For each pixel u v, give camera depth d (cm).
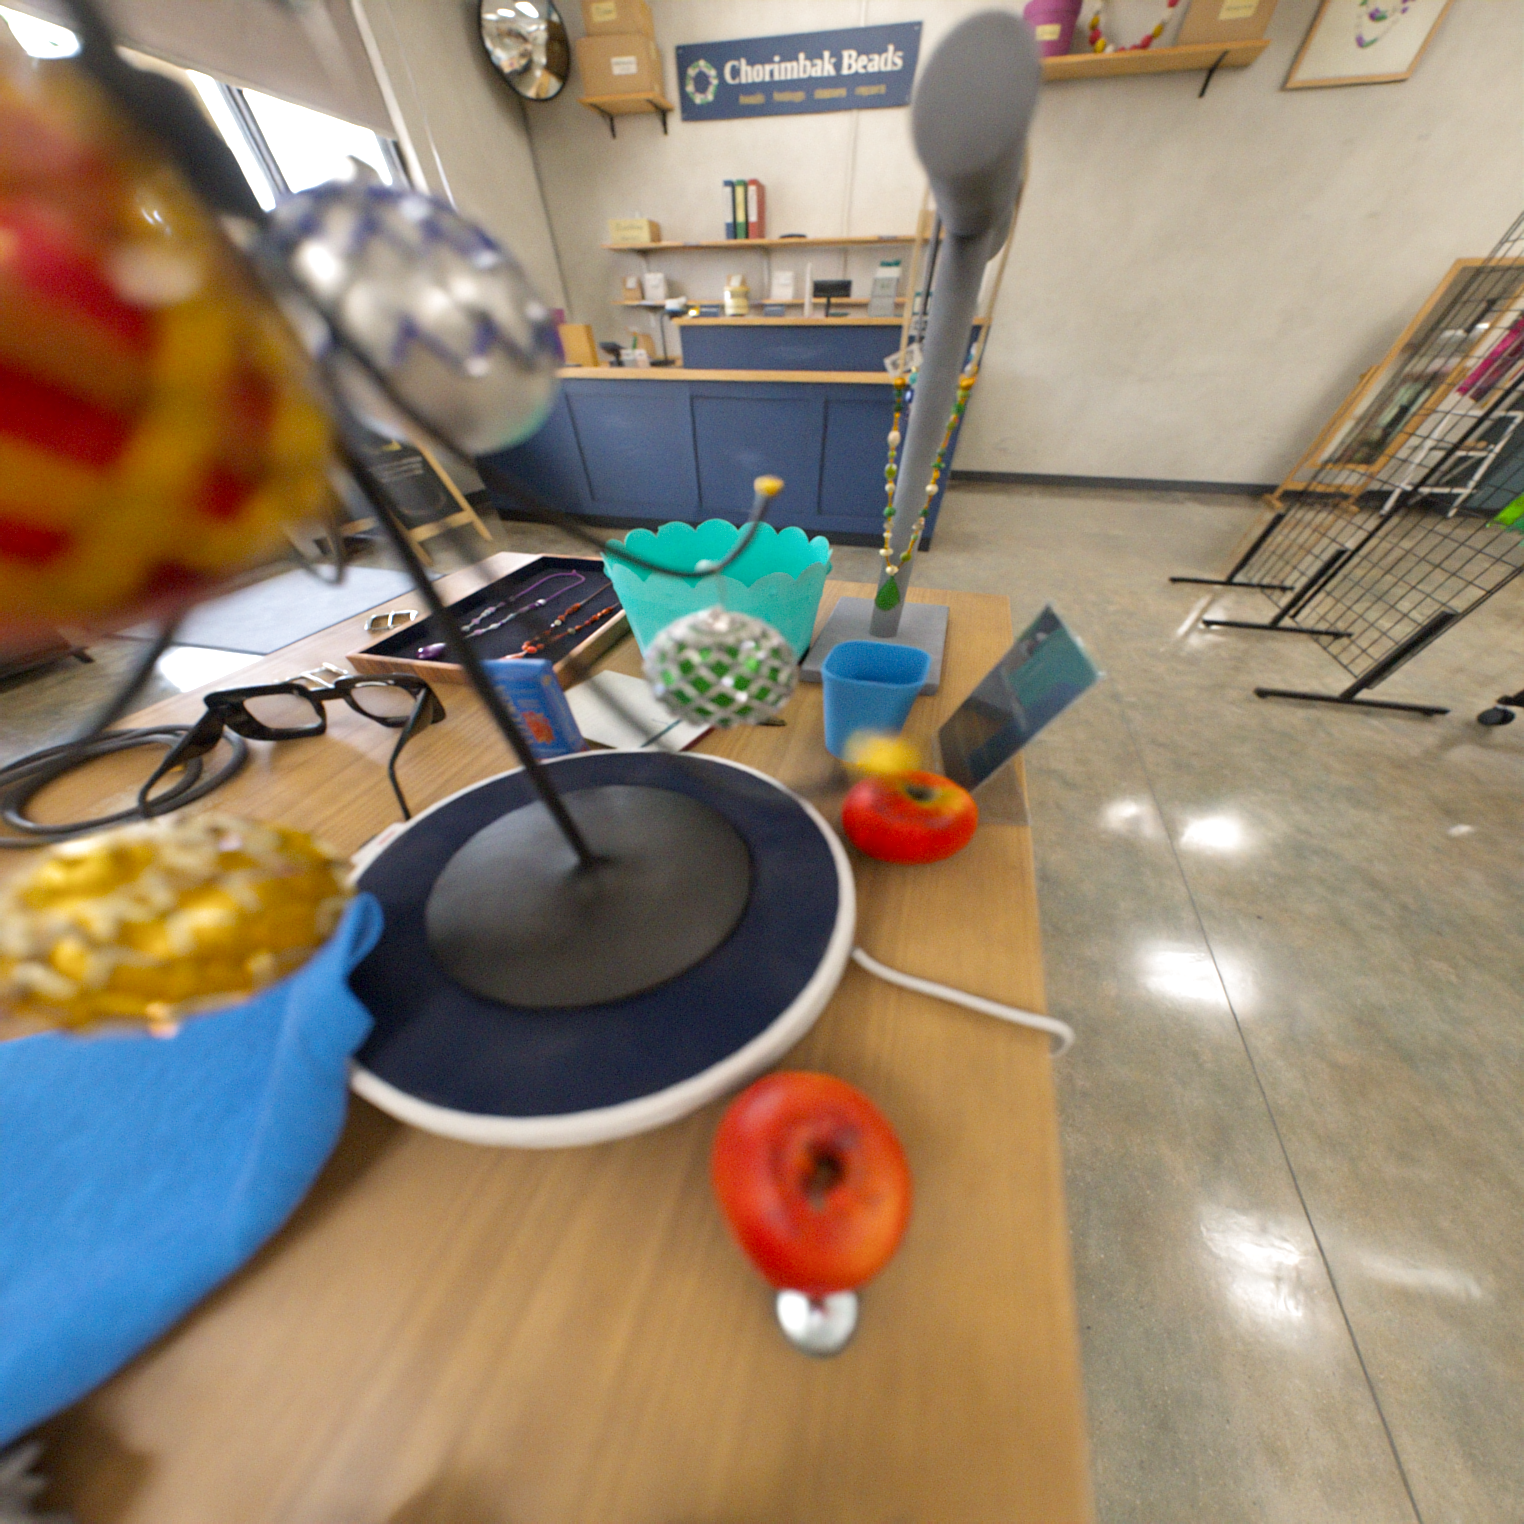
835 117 299.7
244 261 7.9
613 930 23.5
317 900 13.5
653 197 342.4
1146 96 271.3
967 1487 14.7
